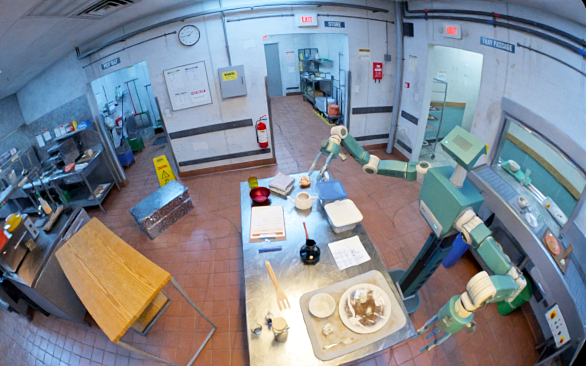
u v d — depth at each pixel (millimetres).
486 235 460
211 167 3614
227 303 1730
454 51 2546
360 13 2357
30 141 2828
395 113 3105
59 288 1189
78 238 1233
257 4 2176
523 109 759
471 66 2670
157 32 2354
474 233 514
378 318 707
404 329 627
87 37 1929
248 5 2176
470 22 1101
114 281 936
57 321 1333
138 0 1466
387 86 3018
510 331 538
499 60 936
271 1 2276
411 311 1123
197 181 3531
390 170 1052
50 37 1200
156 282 942
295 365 622
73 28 1360
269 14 2382
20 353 720
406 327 631
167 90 2830
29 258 1105
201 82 2833
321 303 841
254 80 2899
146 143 5529
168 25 2324
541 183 1142
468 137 569
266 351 693
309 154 3827
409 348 1028
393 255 1852
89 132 3000
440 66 2758
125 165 4295
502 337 564
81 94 2623
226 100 3028
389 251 1905
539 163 1175
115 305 808
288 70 7289
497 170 1300
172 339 1418
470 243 541
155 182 3682
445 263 1512
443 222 706
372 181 2934
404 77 2725
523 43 530
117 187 3540
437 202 756
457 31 1336
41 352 903
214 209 2884
